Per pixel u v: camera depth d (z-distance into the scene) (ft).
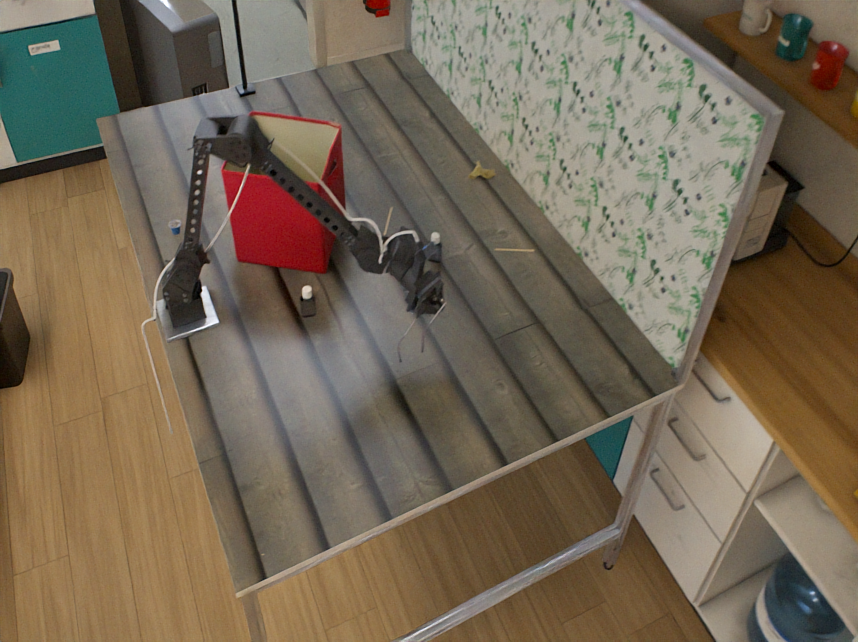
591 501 9.136
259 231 7.071
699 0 7.327
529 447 6.133
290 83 9.480
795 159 7.639
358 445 6.065
